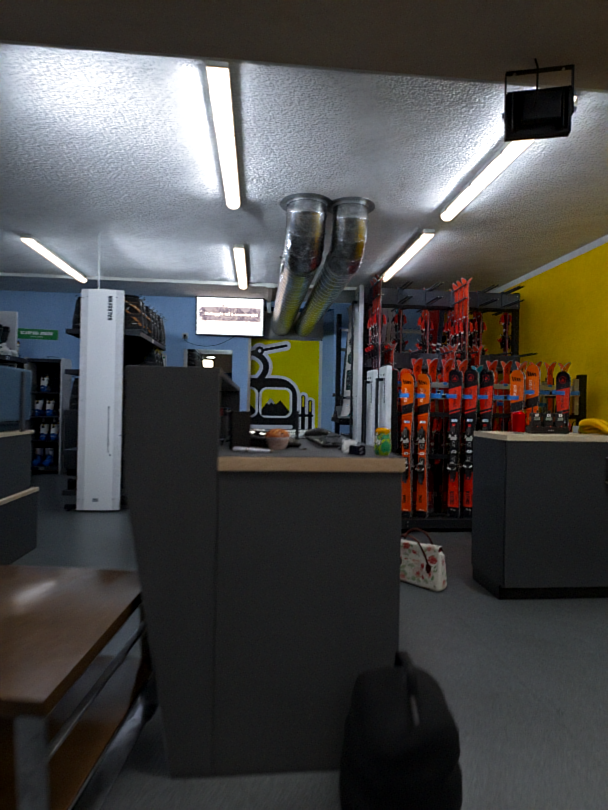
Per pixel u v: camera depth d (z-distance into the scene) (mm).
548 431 2749
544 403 4726
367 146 3000
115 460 4532
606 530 2608
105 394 4526
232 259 5384
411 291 5353
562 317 5041
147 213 4125
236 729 1337
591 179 3371
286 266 4152
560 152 3027
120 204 3948
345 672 1365
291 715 1351
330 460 1361
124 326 4591
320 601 1360
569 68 1935
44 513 4427
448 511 4153
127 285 6668
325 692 1360
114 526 4010
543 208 3870
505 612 2453
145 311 5031
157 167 3318
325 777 1339
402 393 4116
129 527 3987
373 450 1594
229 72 2356
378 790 1010
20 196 3831
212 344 7365
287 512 1353
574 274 4863
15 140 3008
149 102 2603
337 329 6413
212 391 1336
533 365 4166
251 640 1342
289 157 3151
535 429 2742
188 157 3175
